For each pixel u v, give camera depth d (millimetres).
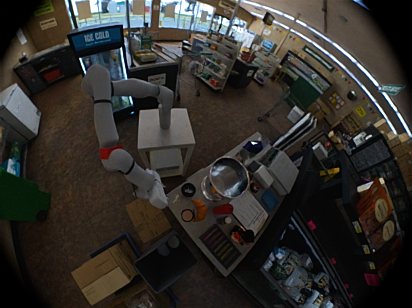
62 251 695
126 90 415
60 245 717
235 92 3183
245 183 555
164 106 685
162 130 878
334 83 4372
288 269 710
